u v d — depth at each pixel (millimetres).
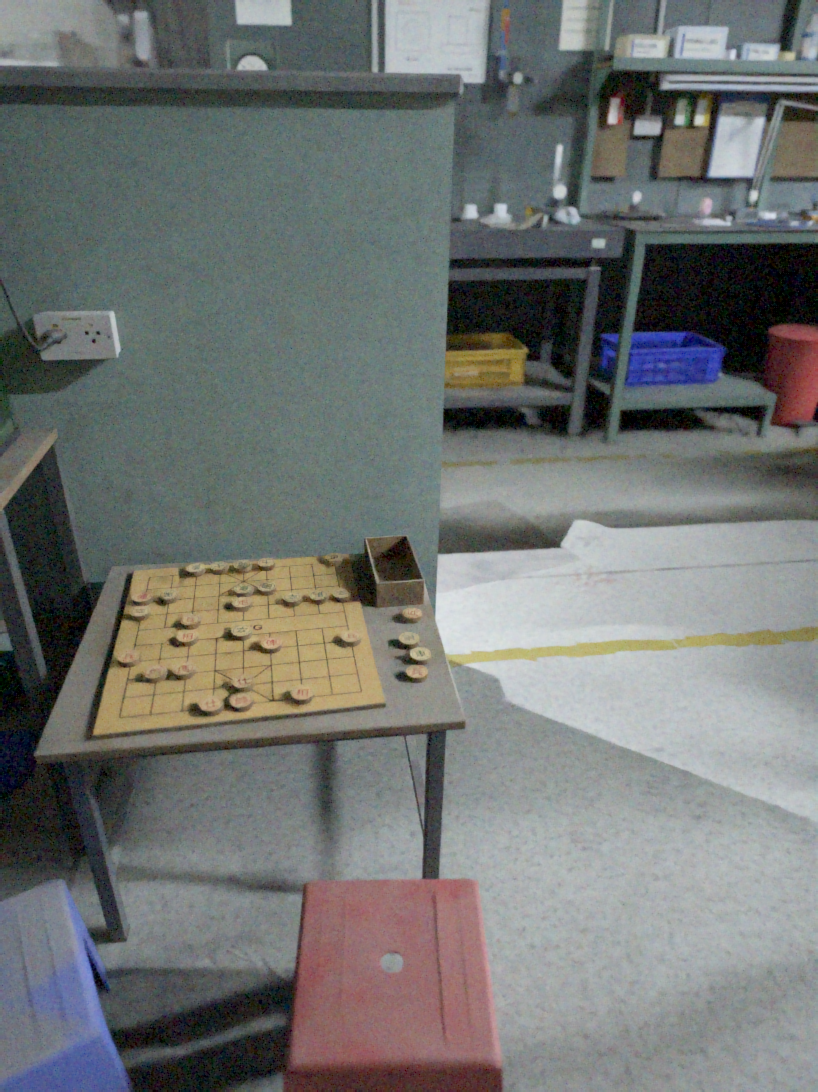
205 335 1267
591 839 1405
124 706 1061
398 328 1302
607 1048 1082
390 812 1457
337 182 1182
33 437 1262
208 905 1278
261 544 1466
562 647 1933
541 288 3597
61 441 1322
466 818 1446
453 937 963
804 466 3022
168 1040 1087
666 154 3347
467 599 2132
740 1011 1130
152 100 1101
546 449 3165
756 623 2037
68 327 1200
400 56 3078
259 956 1199
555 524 2550
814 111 3339
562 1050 1079
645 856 1372
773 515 2625
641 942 1225
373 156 1171
